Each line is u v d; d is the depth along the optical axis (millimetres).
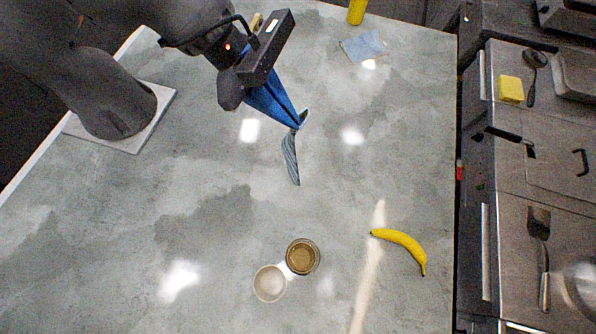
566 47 1094
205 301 650
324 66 1009
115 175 774
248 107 907
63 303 630
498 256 773
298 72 988
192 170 795
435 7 2146
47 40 520
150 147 820
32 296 632
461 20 1528
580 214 845
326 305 662
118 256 681
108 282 655
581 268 732
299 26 1098
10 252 670
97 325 615
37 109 1214
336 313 655
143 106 807
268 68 323
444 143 891
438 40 1112
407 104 954
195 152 822
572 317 712
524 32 1221
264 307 652
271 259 701
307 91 952
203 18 298
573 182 888
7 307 619
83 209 727
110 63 694
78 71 608
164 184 772
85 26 1317
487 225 857
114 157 799
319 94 949
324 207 770
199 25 301
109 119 749
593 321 703
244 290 665
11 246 676
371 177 821
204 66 974
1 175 1150
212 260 691
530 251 782
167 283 662
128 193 754
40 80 587
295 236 730
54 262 666
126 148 798
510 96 1014
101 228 709
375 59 1041
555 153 934
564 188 876
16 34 480
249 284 672
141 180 773
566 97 1045
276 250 711
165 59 978
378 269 706
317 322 645
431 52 1078
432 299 682
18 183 750
